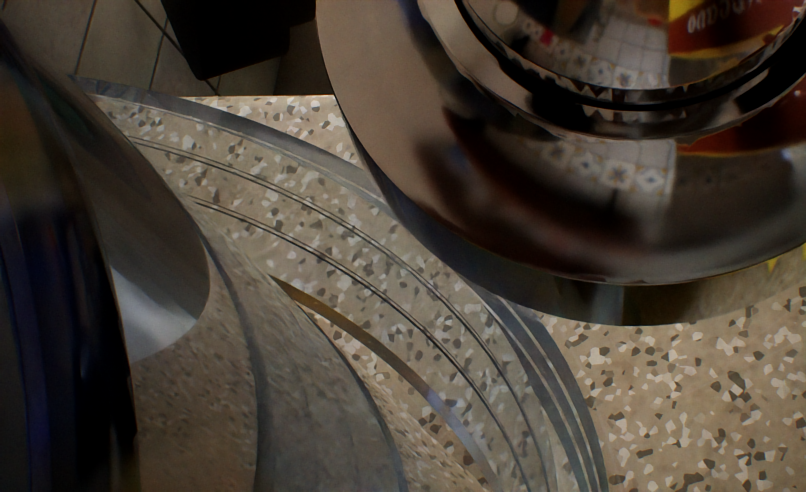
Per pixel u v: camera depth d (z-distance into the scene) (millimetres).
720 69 135
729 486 322
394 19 147
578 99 140
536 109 140
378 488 200
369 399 227
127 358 138
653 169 140
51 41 1171
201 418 150
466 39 143
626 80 136
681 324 339
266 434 166
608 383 339
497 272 150
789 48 139
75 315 136
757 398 328
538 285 148
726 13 133
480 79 141
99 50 1231
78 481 129
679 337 338
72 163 147
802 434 322
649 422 333
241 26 90
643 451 331
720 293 147
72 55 1197
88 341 135
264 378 174
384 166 149
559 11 134
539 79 140
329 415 194
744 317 335
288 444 172
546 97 140
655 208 141
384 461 211
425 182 147
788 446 322
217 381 158
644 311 150
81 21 1207
